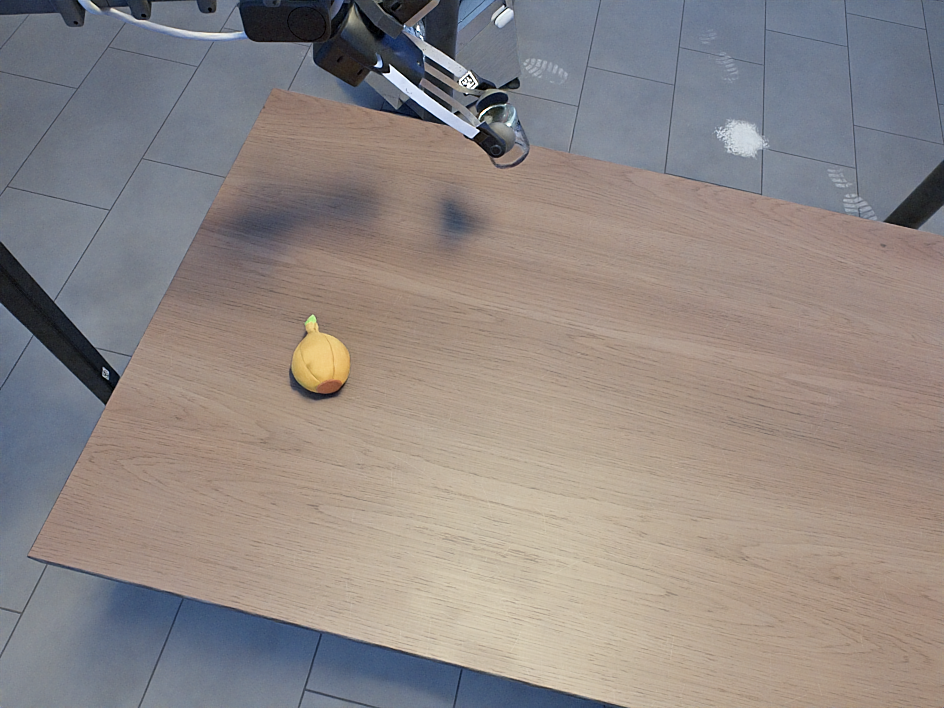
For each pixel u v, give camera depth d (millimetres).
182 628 1391
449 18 1246
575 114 2166
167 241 1828
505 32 1962
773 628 743
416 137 1041
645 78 2269
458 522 772
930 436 867
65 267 1767
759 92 2279
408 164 1015
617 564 763
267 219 949
